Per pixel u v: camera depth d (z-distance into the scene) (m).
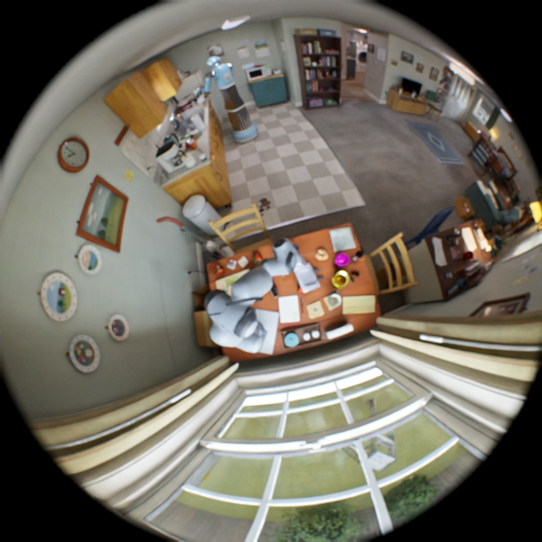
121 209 1.008
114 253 0.912
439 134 2.010
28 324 0.198
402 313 1.400
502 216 0.836
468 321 0.267
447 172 1.835
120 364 0.714
